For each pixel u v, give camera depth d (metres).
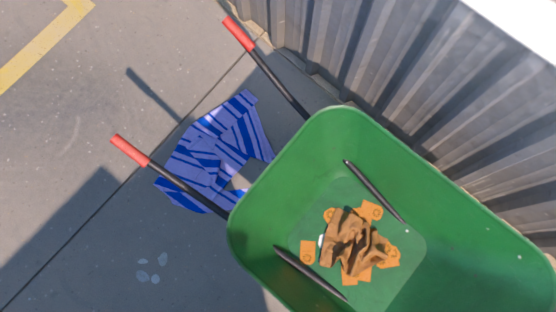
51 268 2.031
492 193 1.944
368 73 1.843
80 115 2.161
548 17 1.078
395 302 1.690
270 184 1.575
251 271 1.479
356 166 1.752
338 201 1.764
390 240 1.738
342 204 1.762
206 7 2.273
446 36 1.290
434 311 1.619
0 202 2.082
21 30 2.235
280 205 1.662
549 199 1.627
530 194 1.742
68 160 2.120
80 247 2.048
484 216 1.534
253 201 1.554
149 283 2.021
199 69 2.212
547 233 1.905
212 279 2.026
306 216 1.752
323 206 1.760
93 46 2.226
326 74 2.133
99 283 2.020
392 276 1.713
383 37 1.567
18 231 2.059
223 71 2.212
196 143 2.136
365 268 1.702
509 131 1.507
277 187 1.607
